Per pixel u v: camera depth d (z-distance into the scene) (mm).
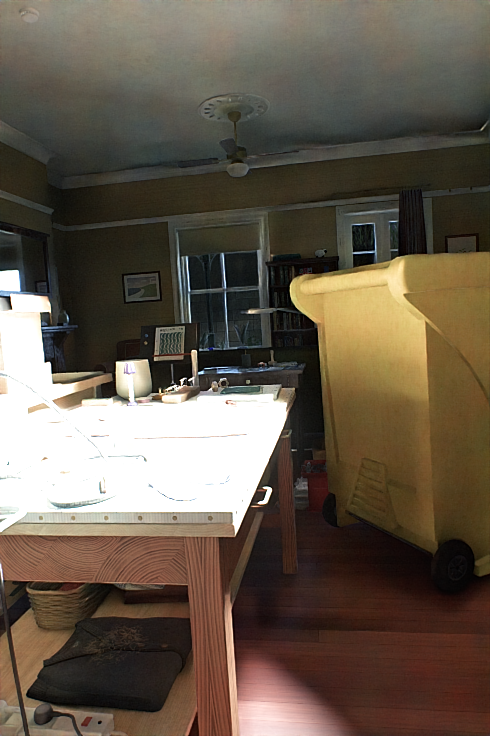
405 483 2268
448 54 4590
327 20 3941
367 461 2463
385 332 2276
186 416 1774
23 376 1876
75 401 2238
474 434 2165
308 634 1915
